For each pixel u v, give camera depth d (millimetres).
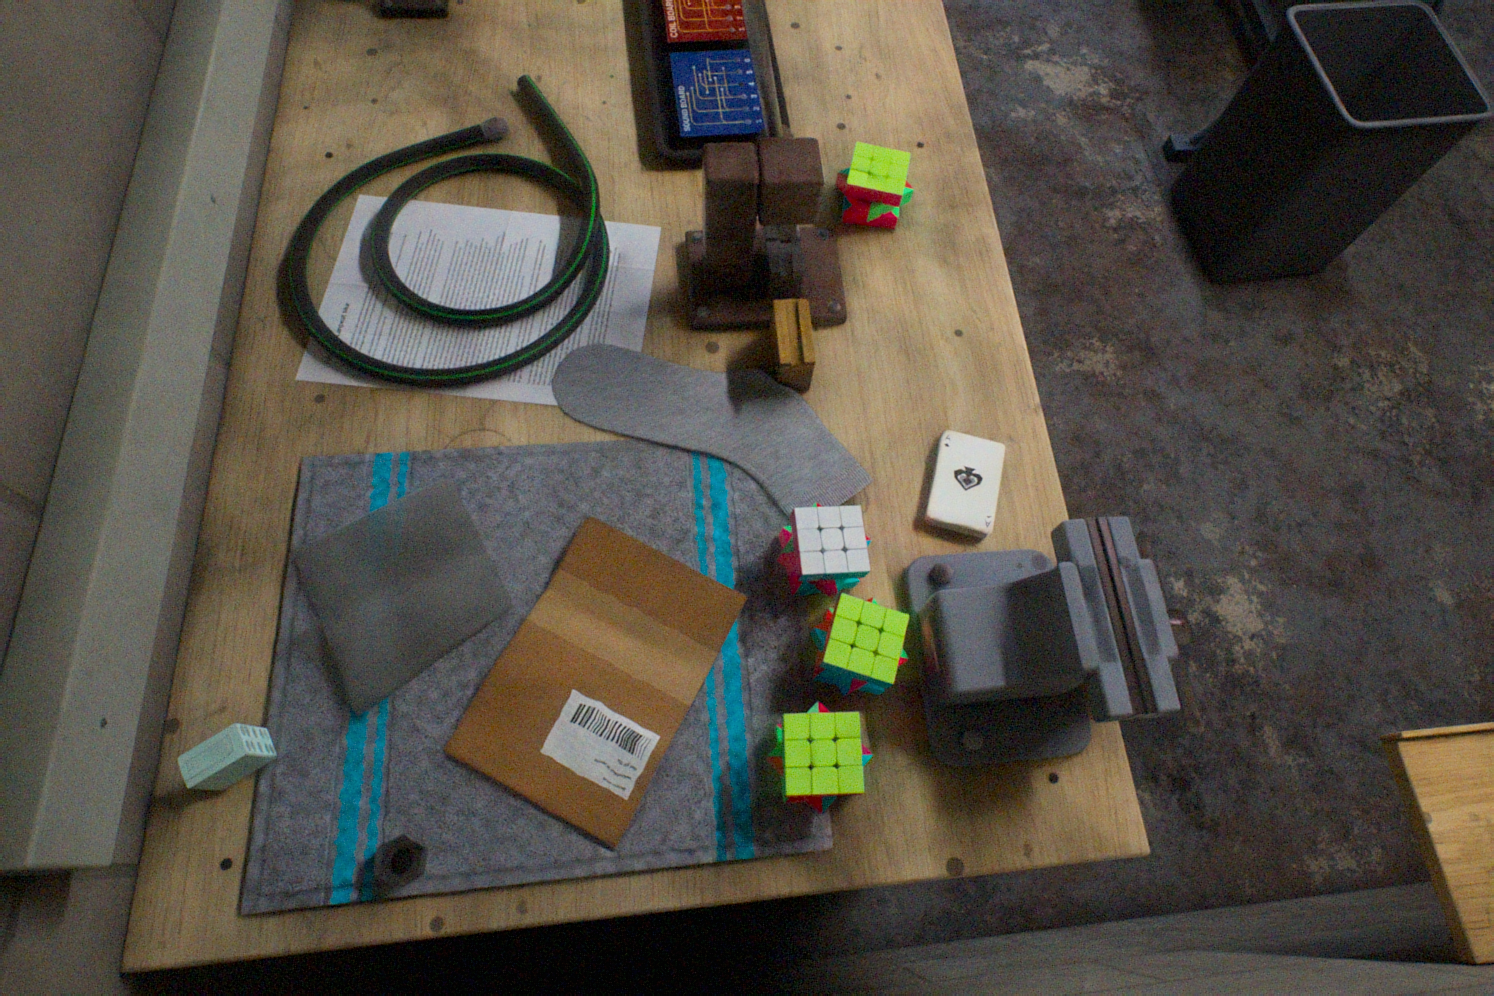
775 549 764
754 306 855
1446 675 1716
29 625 528
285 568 727
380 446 779
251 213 861
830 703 718
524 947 1401
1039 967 1093
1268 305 2057
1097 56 2360
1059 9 2425
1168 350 1981
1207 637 1708
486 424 796
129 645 572
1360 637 1734
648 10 1010
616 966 1401
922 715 720
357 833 647
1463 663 1729
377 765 667
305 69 951
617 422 804
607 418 805
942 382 853
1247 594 1752
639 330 849
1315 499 1854
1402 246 2167
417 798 660
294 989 860
